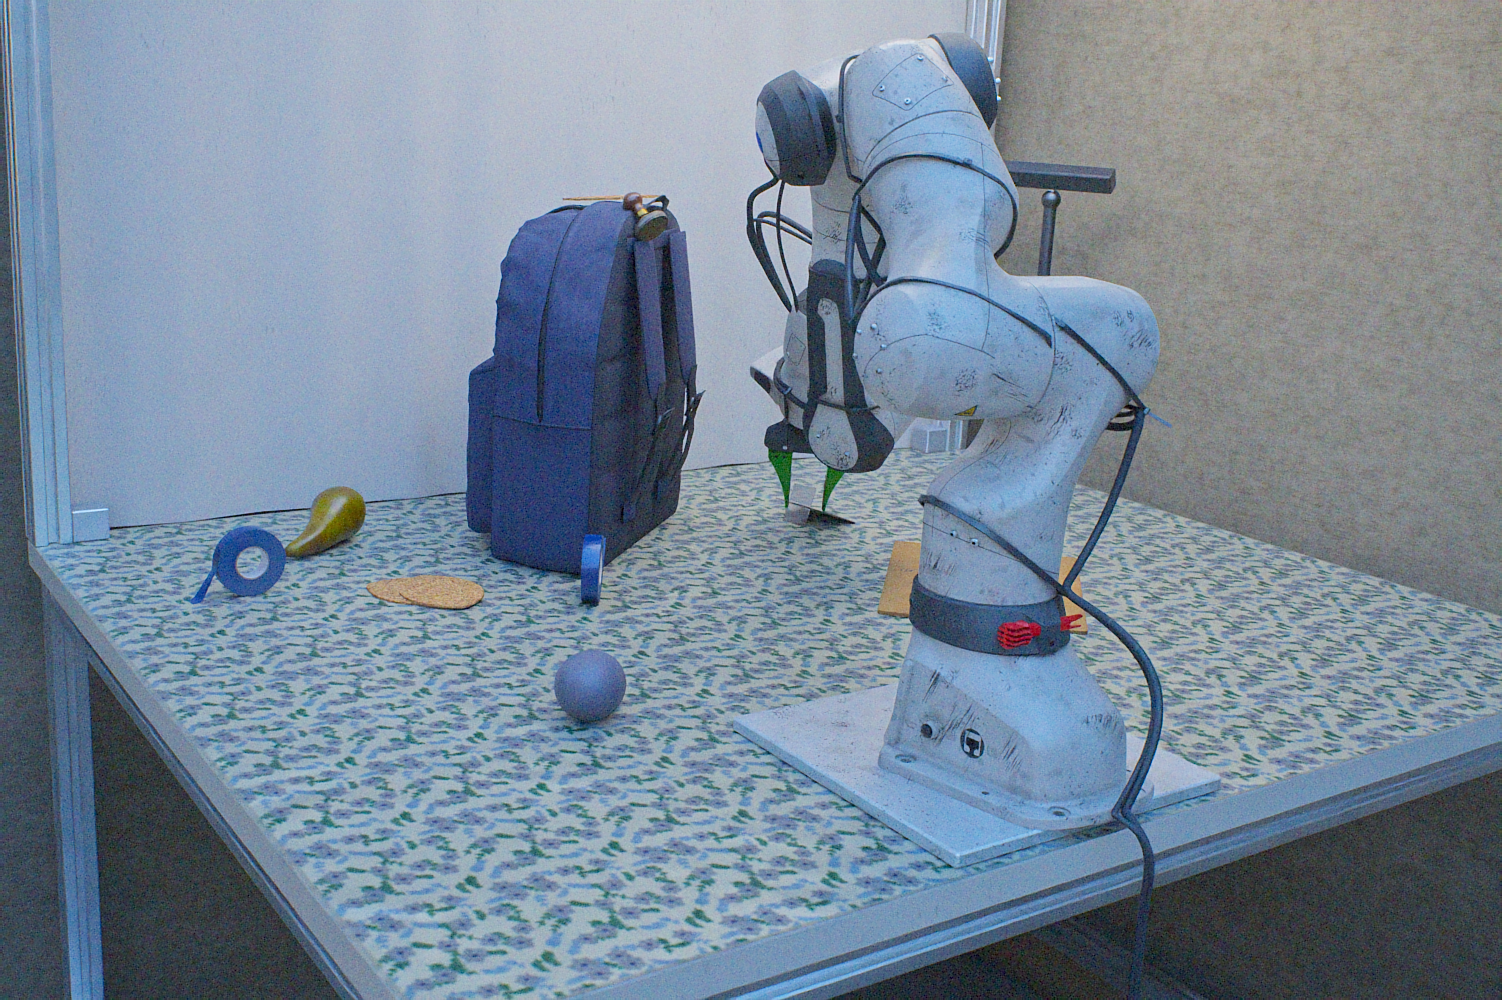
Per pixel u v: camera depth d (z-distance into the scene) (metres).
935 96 1.278
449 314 2.002
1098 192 2.198
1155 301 2.237
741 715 1.348
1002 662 1.217
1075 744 1.188
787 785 1.245
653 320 1.748
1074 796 1.191
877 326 1.165
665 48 2.086
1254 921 2.196
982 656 1.222
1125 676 1.526
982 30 2.318
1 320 1.796
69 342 1.756
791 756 1.278
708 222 2.181
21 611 1.881
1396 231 1.927
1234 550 1.991
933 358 1.145
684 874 1.095
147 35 1.723
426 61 1.905
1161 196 2.211
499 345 1.716
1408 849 1.992
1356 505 2.008
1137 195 2.245
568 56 2.011
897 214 1.255
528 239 1.720
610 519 1.765
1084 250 2.334
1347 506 2.018
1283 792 1.308
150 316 1.793
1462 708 1.489
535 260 1.705
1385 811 2.014
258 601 1.603
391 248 1.936
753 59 2.168
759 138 1.428
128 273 1.771
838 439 1.676
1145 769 1.177
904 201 1.251
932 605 1.244
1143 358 1.229
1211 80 2.125
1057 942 2.345
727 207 2.197
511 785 1.218
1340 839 2.072
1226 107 2.110
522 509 1.736
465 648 1.504
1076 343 1.192
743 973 1.014
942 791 1.216
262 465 1.915
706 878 1.091
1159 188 2.212
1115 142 2.268
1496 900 1.901
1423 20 1.873
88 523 1.764
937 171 1.243
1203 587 1.828
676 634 1.575
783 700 1.419
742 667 1.495
